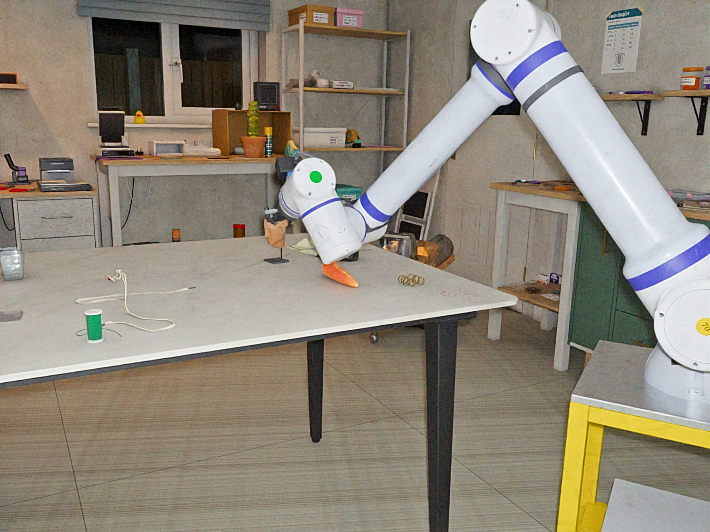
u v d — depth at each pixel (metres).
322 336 1.369
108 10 4.110
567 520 1.328
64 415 2.558
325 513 1.958
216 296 1.489
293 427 2.497
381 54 5.102
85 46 4.113
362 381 2.946
